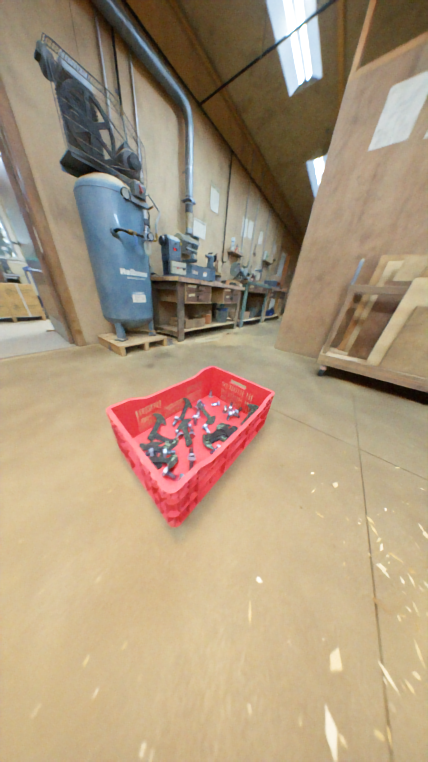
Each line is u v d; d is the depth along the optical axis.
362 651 0.290
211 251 2.630
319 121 2.087
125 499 0.487
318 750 0.221
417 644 0.299
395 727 0.236
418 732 0.234
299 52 1.308
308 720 0.238
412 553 0.416
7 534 0.397
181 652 0.280
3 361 1.255
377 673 0.272
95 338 1.764
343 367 1.243
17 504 0.454
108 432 0.710
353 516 0.485
